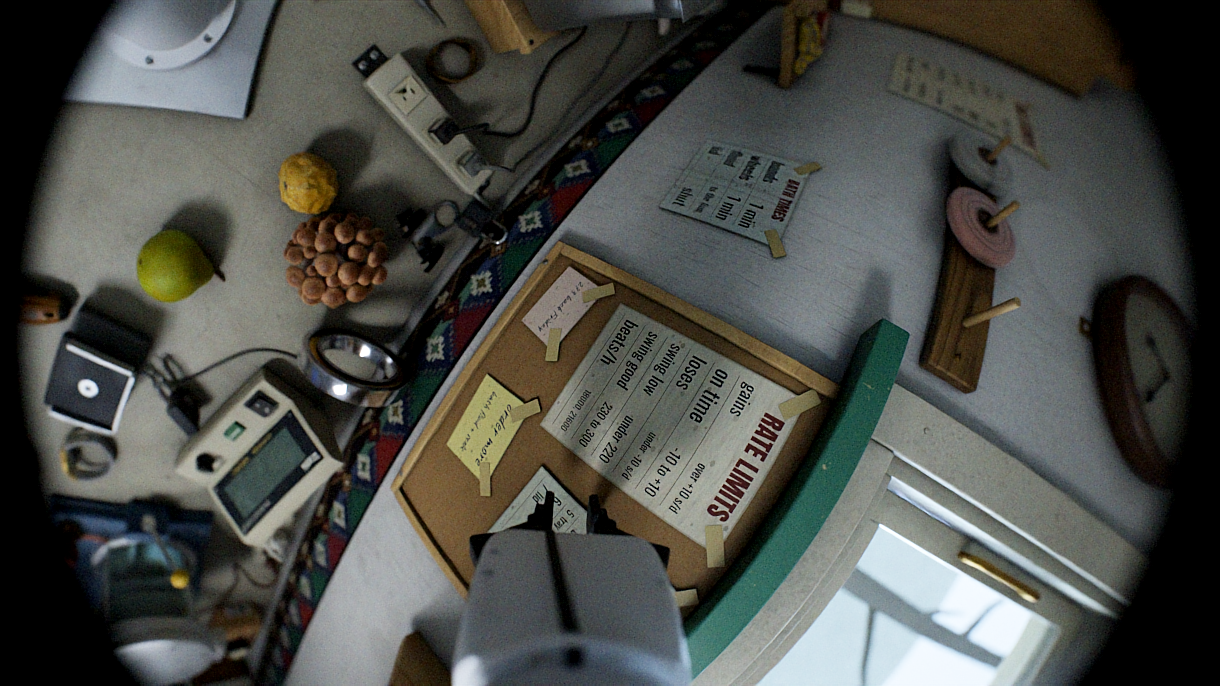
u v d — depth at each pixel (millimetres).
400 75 238
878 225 264
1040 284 169
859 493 184
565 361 312
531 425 297
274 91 165
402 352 416
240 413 230
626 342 297
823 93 357
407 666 193
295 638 282
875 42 374
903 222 255
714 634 154
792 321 264
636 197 379
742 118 381
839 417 188
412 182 341
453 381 362
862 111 323
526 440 292
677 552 214
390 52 232
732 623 154
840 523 181
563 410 291
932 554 176
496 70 340
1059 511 95
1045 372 147
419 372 388
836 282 261
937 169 257
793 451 216
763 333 269
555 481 265
